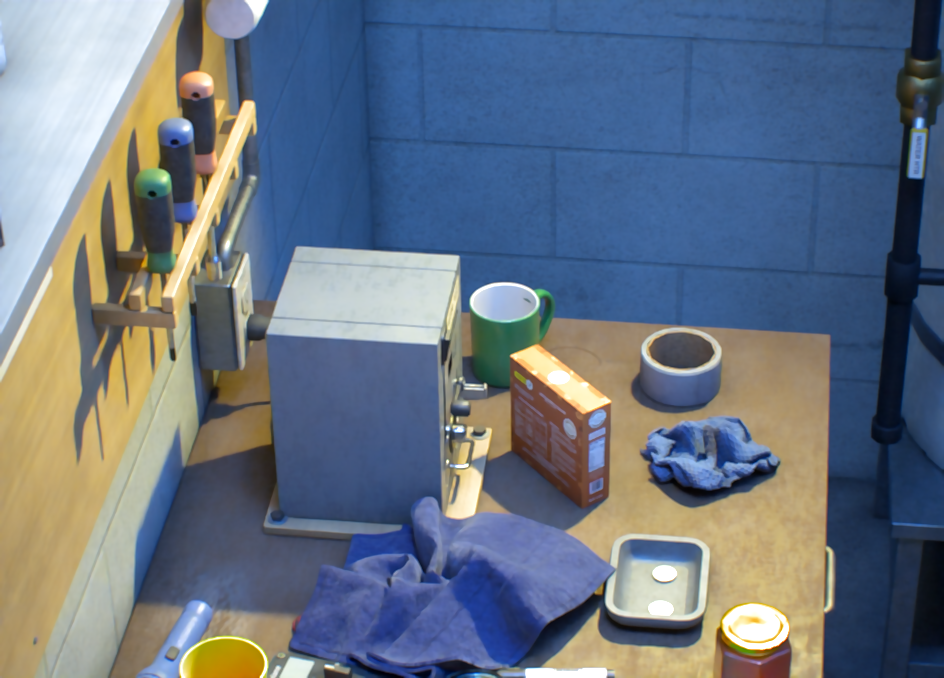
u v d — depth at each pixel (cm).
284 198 315.4
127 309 219.0
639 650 242.3
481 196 383.3
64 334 211.4
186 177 224.1
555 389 257.2
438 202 385.0
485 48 368.1
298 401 249.7
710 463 263.5
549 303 282.0
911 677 346.1
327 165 344.8
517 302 280.8
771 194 376.0
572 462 259.0
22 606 203.5
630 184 378.4
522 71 369.6
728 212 378.9
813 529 257.4
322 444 252.5
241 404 277.6
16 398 198.5
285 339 245.4
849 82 363.1
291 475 255.4
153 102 237.0
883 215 375.5
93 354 221.2
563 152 376.7
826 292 384.9
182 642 239.8
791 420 273.3
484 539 249.3
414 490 254.3
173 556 255.5
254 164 278.0
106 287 224.2
